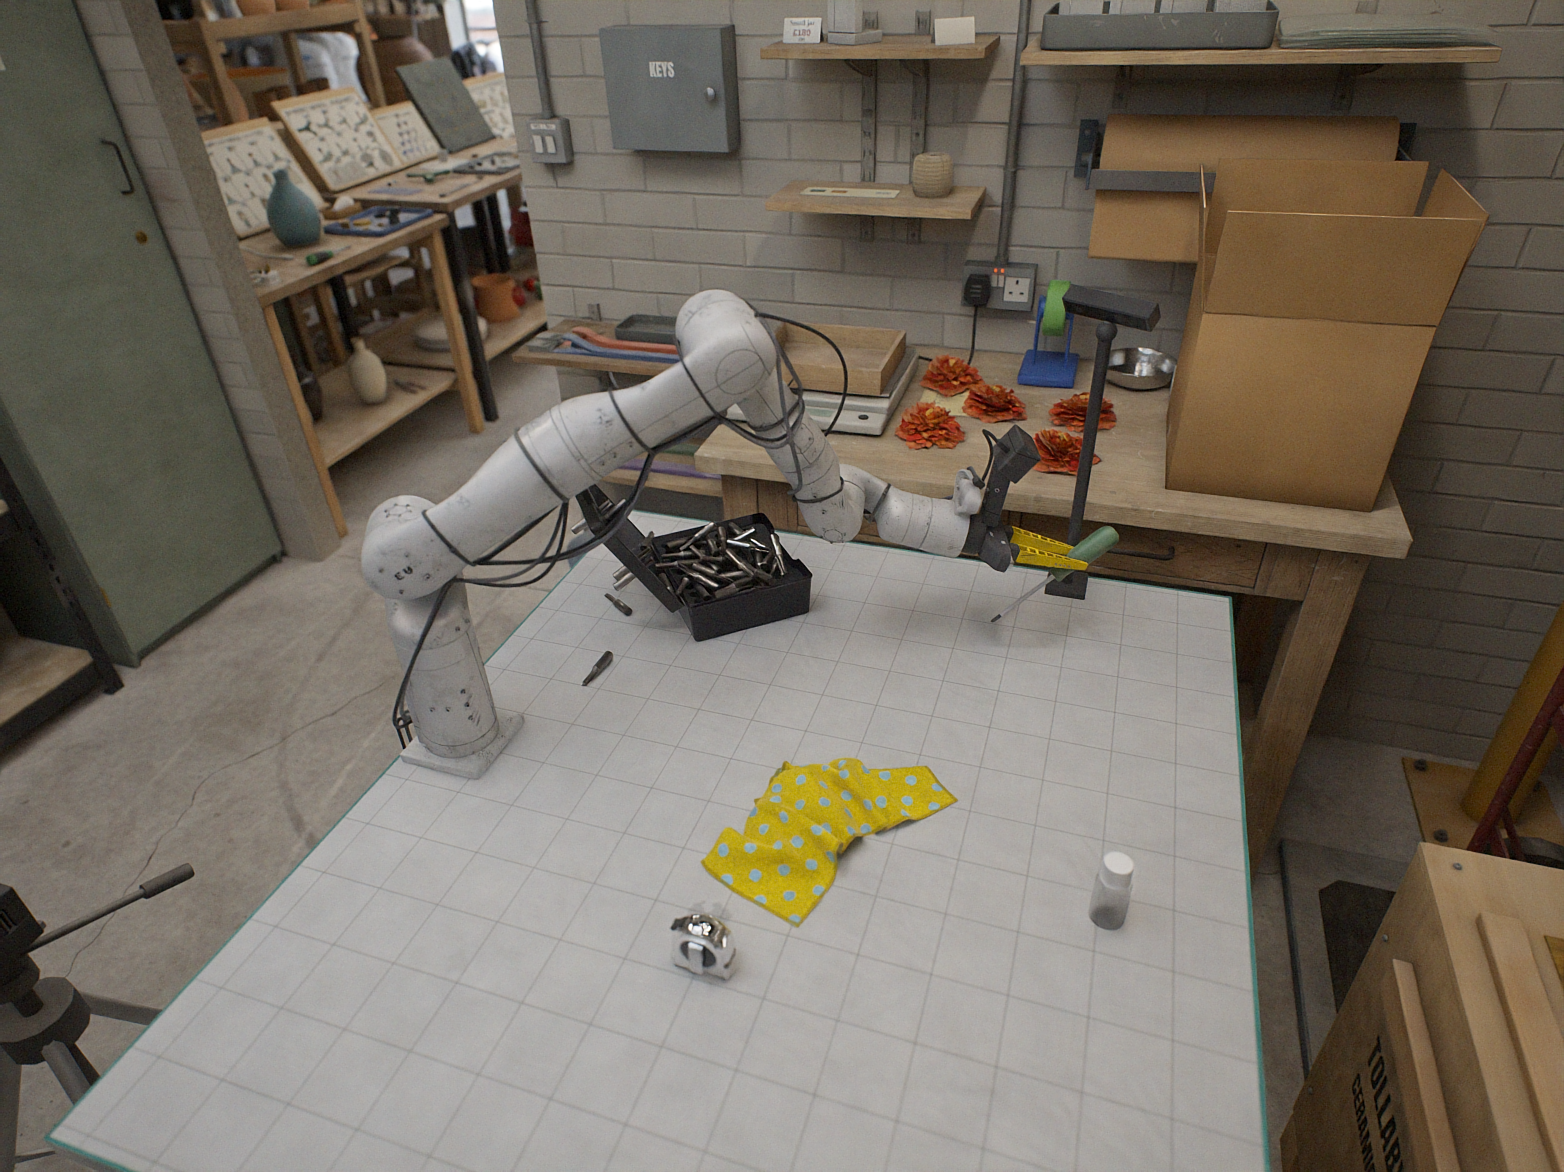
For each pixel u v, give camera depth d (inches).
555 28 80.95
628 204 87.25
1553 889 46.10
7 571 106.87
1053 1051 35.71
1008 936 39.72
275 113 157.20
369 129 155.21
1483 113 65.32
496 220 192.15
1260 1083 34.54
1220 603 57.94
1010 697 51.69
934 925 40.26
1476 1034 40.44
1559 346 71.16
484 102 182.86
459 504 41.14
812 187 78.06
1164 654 54.20
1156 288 77.36
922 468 66.95
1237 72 68.18
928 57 66.44
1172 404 68.41
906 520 50.40
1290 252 53.16
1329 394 57.14
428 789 47.62
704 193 84.54
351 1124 34.44
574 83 82.91
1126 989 37.63
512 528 42.36
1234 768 46.95
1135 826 44.21
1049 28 61.22
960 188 76.35
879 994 37.79
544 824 45.50
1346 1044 54.60
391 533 41.19
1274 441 59.56
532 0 79.58
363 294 194.59
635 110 79.41
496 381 175.43
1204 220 54.46
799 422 44.74
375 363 141.50
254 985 39.12
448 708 46.65
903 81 74.96
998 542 50.60
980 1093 34.54
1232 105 69.30
